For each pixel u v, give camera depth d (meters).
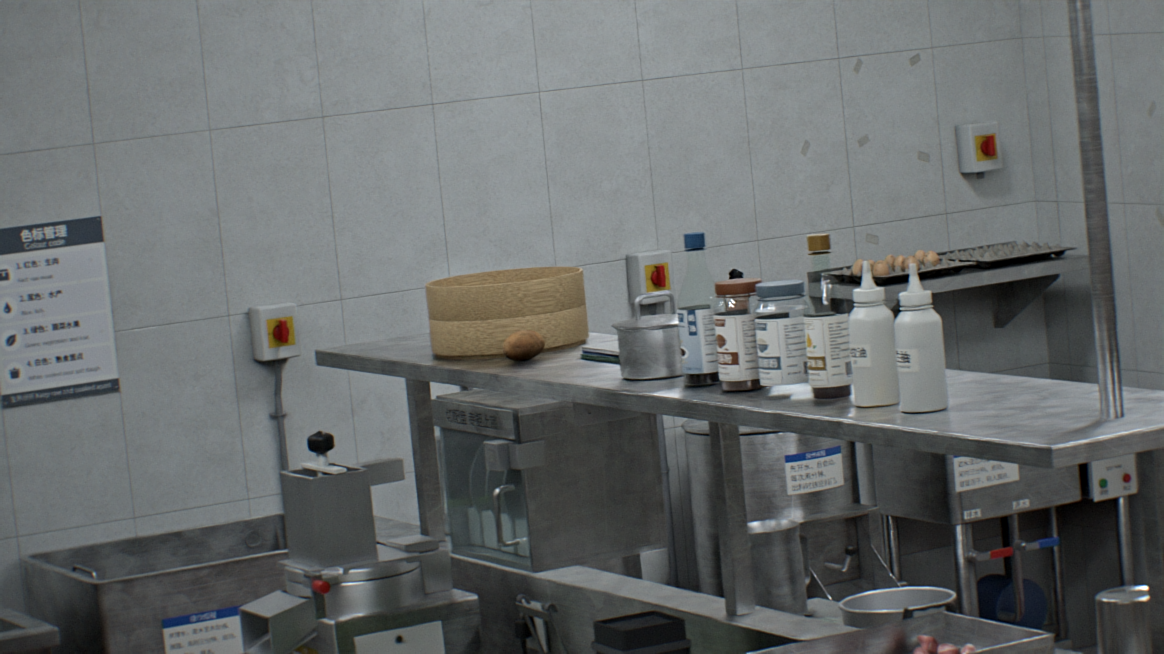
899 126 9.220
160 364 8.207
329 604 5.994
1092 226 4.540
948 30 9.289
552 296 5.982
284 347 8.286
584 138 8.753
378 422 8.494
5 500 8.023
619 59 8.796
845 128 9.136
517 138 8.660
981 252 9.167
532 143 8.681
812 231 9.095
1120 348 9.189
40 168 8.044
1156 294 9.022
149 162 8.179
